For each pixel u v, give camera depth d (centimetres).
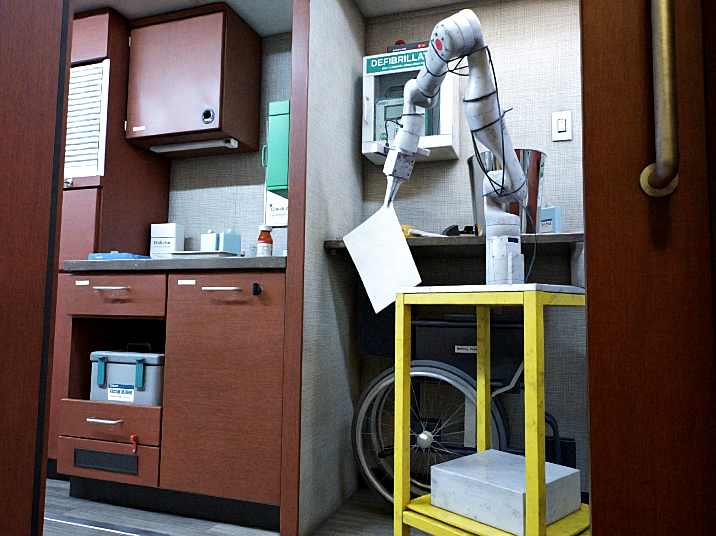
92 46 231.9
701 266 55.5
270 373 176.0
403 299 146.8
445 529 131.6
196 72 227.5
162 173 261.6
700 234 55.8
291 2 227.1
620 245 58.2
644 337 56.7
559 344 202.1
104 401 204.3
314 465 180.0
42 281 82.9
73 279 206.6
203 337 185.5
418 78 151.5
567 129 206.6
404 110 161.1
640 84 58.8
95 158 230.4
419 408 205.0
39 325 82.4
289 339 172.9
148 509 195.4
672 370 55.6
